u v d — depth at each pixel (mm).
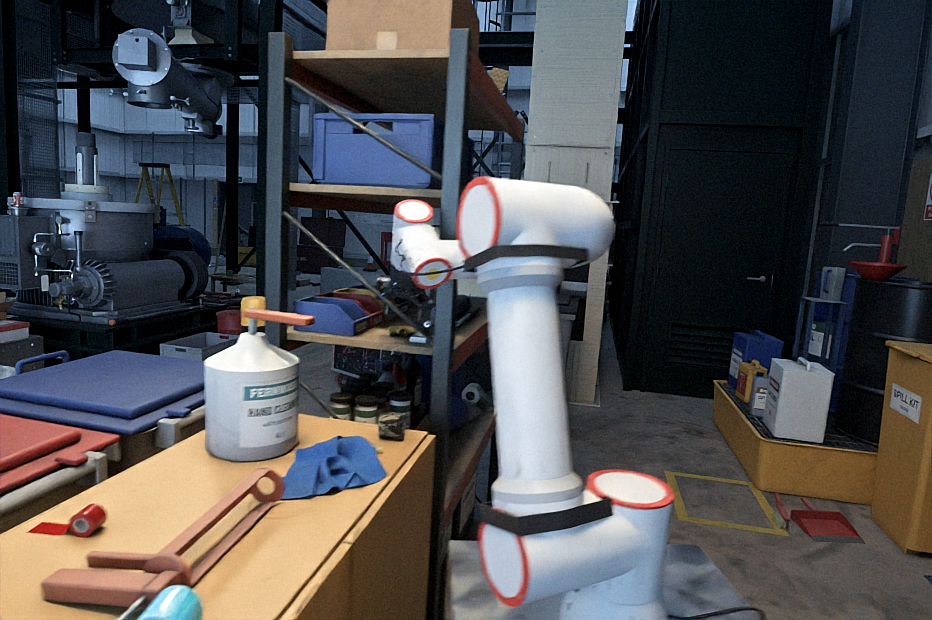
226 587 687
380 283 1325
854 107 4053
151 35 4517
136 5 6376
